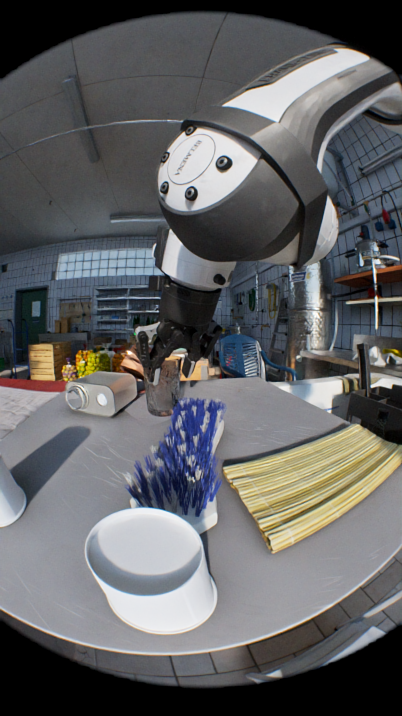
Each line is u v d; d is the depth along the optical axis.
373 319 1.431
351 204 1.407
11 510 0.084
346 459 0.192
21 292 4.528
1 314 4.212
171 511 0.127
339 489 0.144
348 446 0.217
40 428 0.253
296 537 0.103
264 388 0.544
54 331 4.637
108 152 1.742
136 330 0.260
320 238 0.122
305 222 0.082
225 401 0.446
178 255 0.206
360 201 1.281
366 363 0.602
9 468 0.142
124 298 4.417
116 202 3.109
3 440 0.188
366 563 0.057
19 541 0.064
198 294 0.231
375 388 0.615
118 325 4.997
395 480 0.132
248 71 0.569
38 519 0.097
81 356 2.967
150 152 1.904
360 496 0.126
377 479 0.139
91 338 4.362
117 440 0.263
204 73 0.644
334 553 0.080
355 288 1.614
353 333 1.689
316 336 1.735
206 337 0.339
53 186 2.110
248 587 0.069
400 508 0.092
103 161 1.905
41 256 4.327
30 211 2.551
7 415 0.308
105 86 0.620
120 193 2.831
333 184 1.313
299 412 0.371
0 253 3.812
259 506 0.142
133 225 4.181
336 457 0.199
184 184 0.076
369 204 1.189
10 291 4.216
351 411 0.576
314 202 0.069
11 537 0.063
